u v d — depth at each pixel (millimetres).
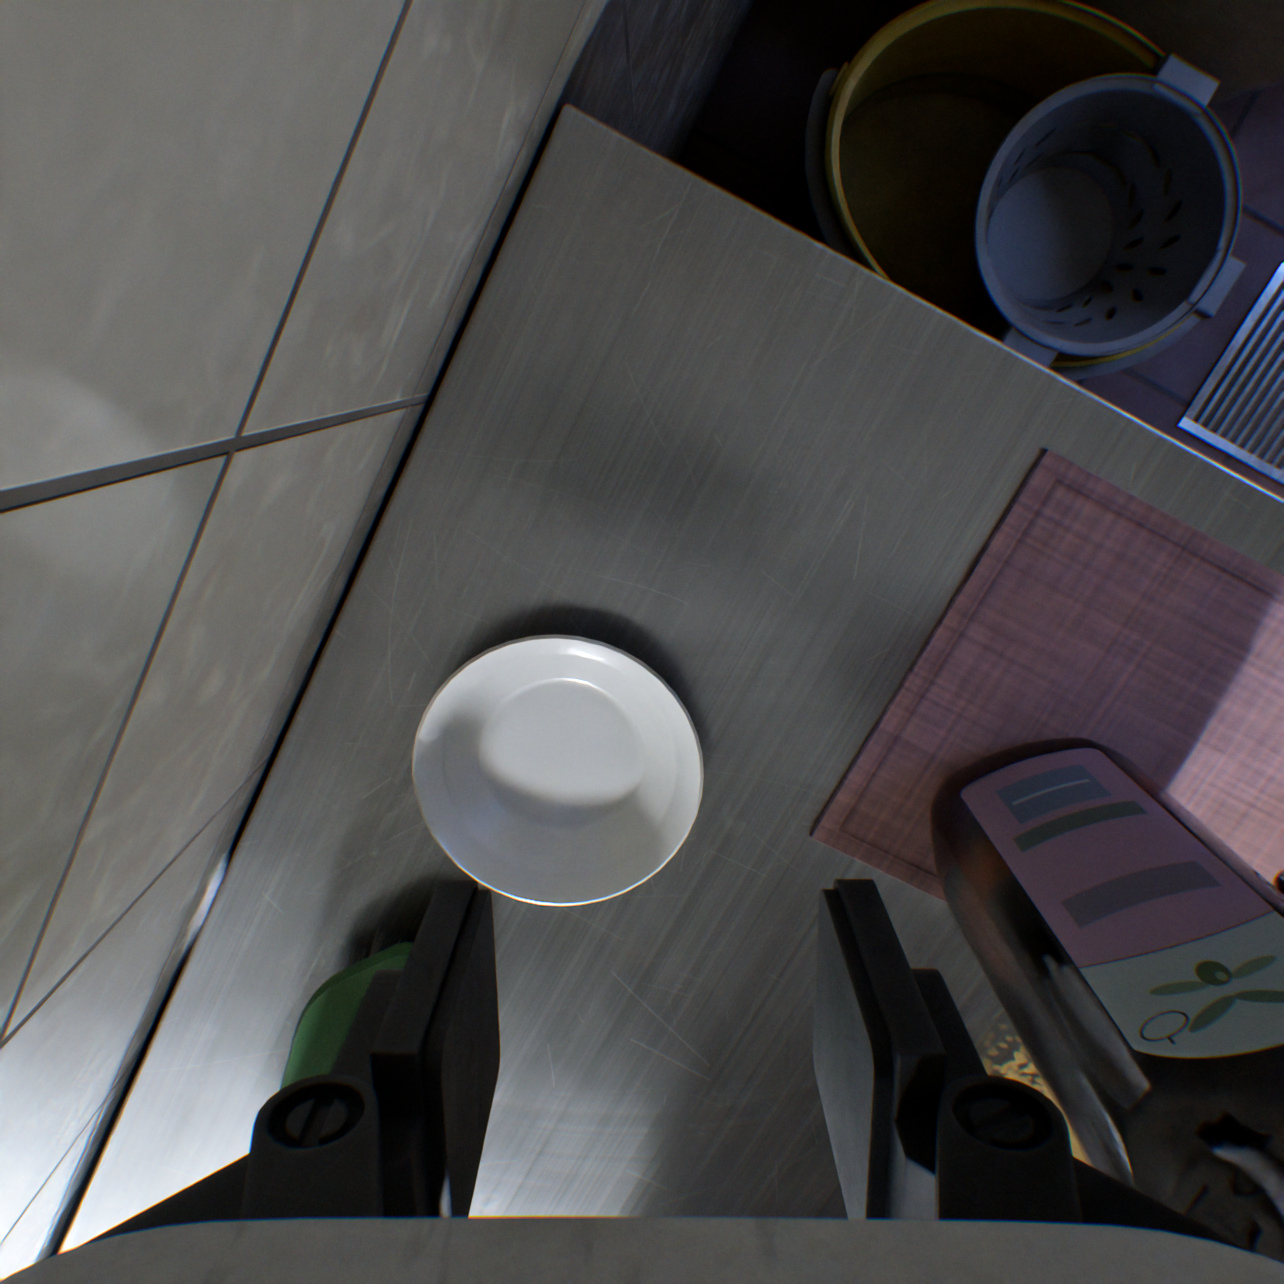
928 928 412
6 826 177
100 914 267
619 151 337
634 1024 427
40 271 111
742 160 1145
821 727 390
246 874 412
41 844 198
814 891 409
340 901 414
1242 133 1128
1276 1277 69
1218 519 366
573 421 361
